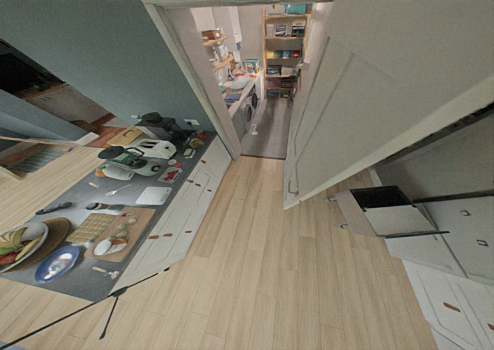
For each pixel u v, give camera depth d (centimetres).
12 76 229.6
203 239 153.2
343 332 107.2
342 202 132.5
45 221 91.5
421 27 18.5
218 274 132.5
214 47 200.1
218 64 201.2
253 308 116.9
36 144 274.7
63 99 275.8
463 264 85.9
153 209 94.2
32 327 112.6
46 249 80.4
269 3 60.1
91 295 67.4
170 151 125.3
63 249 79.9
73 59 95.5
